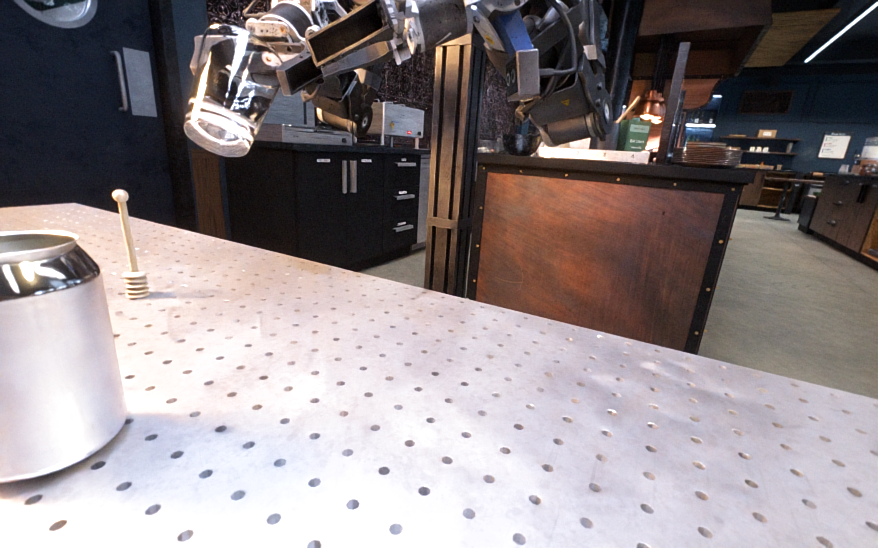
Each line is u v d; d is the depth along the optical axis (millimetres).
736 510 209
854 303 3011
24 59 1767
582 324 1760
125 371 295
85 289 197
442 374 317
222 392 278
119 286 452
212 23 2333
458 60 633
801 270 3907
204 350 330
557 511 202
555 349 370
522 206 1775
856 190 4765
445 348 359
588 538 189
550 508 203
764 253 4580
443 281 739
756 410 296
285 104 2647
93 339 203
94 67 1976
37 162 1866
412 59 3999
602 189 1600
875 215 4257
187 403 264
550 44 432
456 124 667
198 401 267
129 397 267
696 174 1415
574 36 419
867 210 4392
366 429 251
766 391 324
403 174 3159
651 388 318
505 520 195
